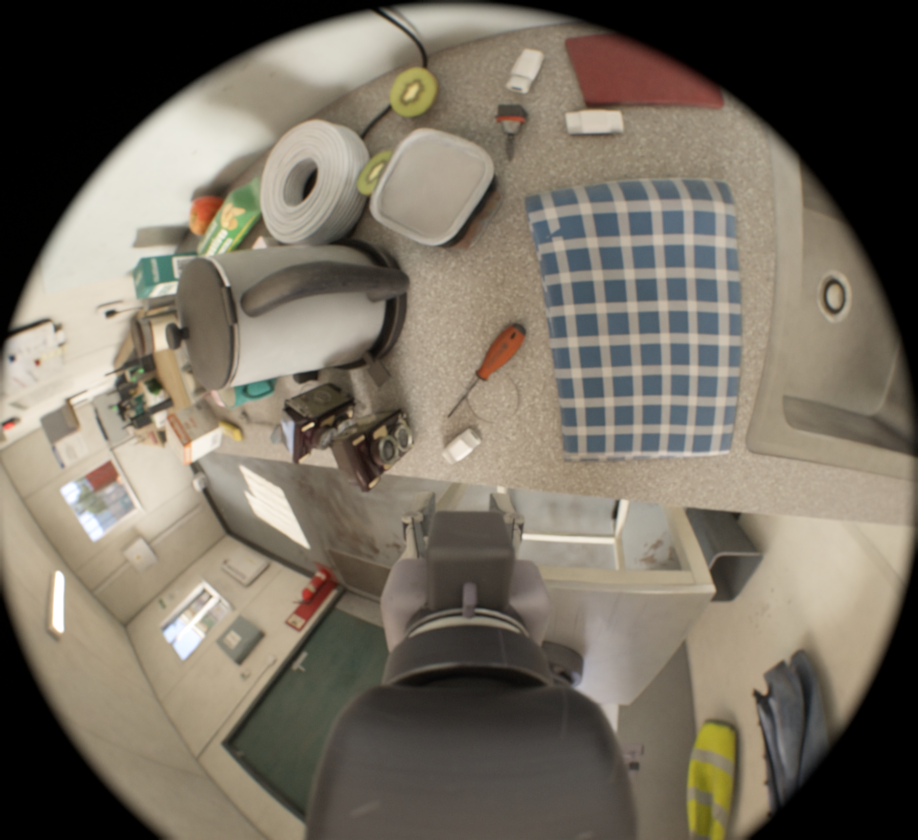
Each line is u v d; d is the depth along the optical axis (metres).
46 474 1.226
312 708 1.737
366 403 0.409
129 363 0.586
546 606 0.077
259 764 1.229
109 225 0.168
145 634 2.019
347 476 0.332
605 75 0.090
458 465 0.406
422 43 0.099
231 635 2.161
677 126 0.102
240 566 3.076
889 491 0.126
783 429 0.201
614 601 0.389
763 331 0.171
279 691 1.834
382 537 2.119
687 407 0.245
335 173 0.195
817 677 0.297
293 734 1.511
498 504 0.170
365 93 0.158
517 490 1.467
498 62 0.112
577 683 0.488
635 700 1.002
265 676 1.907
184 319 0.154
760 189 0.098
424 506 0.165
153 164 0.126
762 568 0.719
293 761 1.314
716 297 0.179
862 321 0.141
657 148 0.126
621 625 0.412
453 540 0.070
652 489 0.314
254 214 0.260
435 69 0.129
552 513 1.458
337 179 0.200
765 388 0.194
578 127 0.136
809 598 0.437
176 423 0.517
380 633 2.431
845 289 0.140
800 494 0.217
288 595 2.793
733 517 0.910
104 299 0.367
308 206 0.222
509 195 0.207
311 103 0.160
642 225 0.170
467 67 0.123
